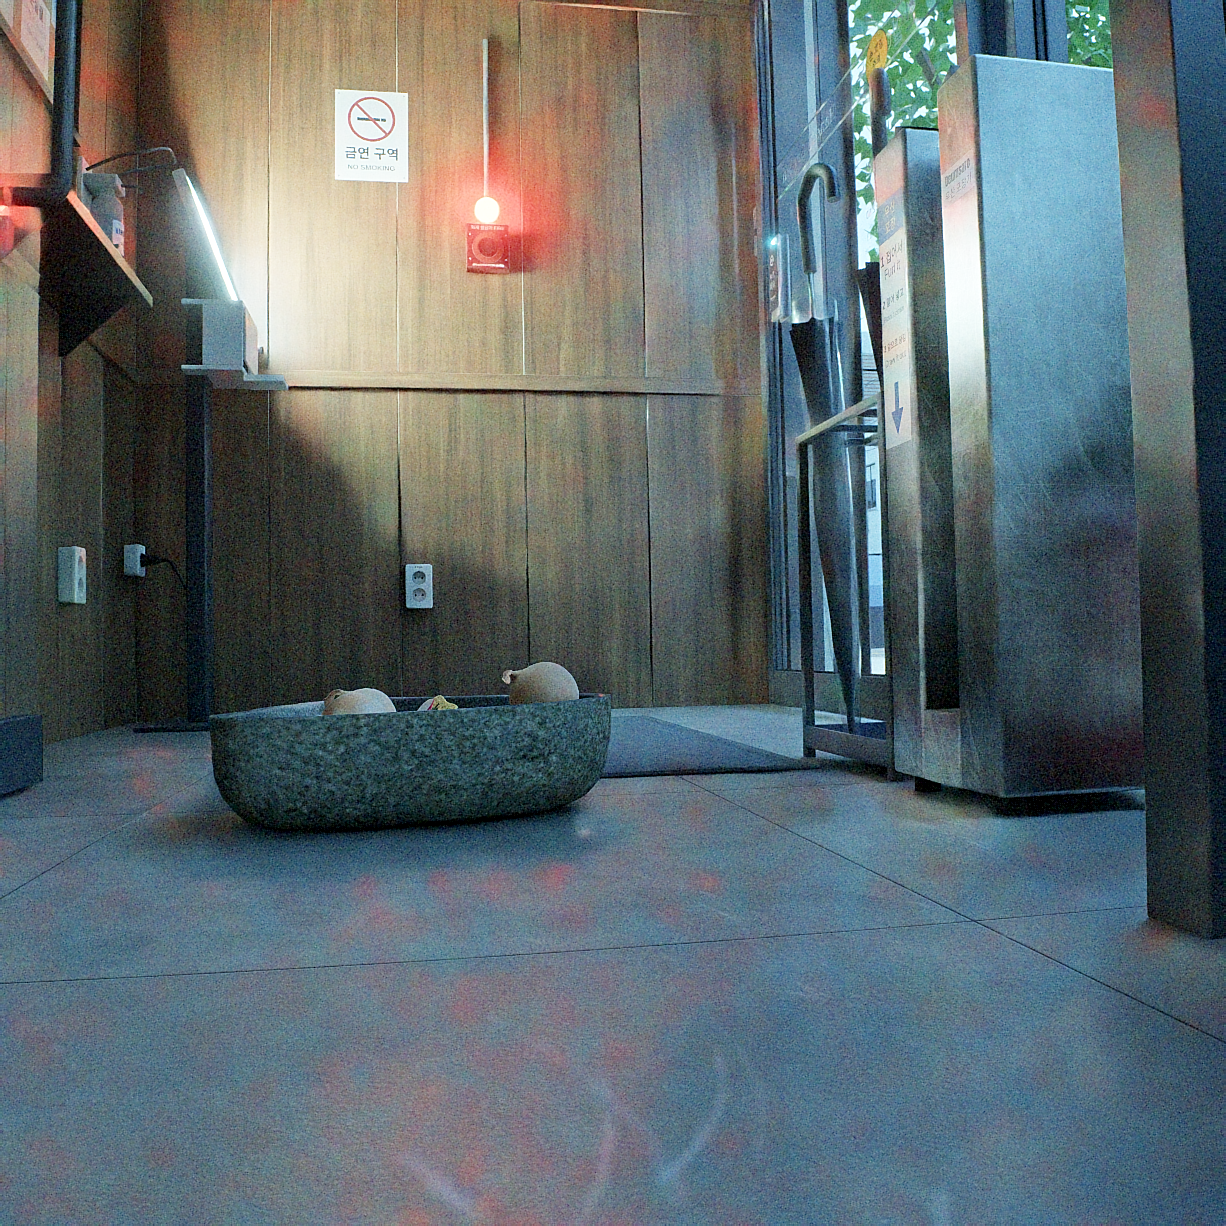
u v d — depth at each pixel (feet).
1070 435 3.608
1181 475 2.123
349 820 3.501
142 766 5.692
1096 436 3.626
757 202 9.932
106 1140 1.295
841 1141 1.272
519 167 10.178
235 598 9.604
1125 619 3.622
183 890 2.697
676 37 10.494
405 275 9.958
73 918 2.413
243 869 2.954
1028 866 2.785
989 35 6.172
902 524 4.214
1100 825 3.352
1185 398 2.106
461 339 10.030
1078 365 3.622
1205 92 2.111
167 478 9.533
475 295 10.066
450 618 9.932
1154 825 2.217
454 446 9.988
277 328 9.741
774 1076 1.474
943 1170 1.191
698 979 1.917
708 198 10.495
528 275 10.160
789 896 2.531
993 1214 1.092
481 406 10.043
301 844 3.329
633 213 10.358
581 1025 1.694
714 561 10.387
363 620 9.794
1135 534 3.640
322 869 2.943
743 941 2.157
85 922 2.376
